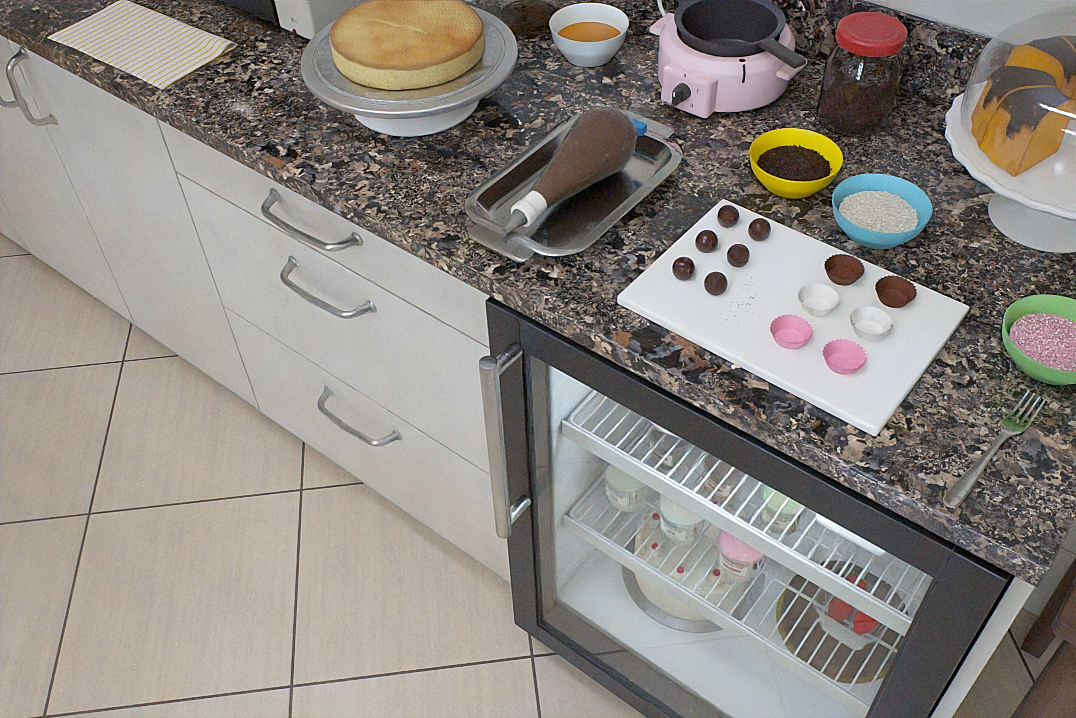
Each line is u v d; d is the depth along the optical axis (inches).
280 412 75.43
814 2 53.17
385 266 52.30
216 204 60.75
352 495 79.66
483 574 74.43
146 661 70.49
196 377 88.85
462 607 72.62
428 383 57.18
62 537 77.77
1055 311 40.17
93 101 63.11
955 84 50.98
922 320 40.71
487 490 60.72
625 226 46.04
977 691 67.21
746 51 49.89
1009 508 35.01
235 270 64.88
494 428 46.99
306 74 50.30
